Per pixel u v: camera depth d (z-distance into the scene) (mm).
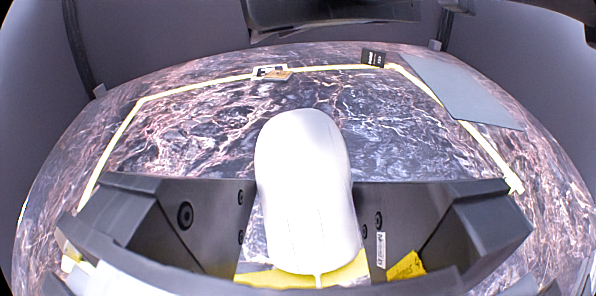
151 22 403
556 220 101
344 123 259
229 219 78
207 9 437
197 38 488
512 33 293
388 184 70
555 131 223
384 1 56
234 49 543
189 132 256
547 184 148
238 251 86
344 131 247
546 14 132
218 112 289
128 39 405
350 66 412
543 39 186
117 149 236
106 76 447
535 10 166
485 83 413
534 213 125
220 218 69
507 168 184
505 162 193
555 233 90
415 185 51
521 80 320
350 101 300
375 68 409
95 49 365
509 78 366
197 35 481
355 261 134
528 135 238
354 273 127
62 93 286
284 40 558
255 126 259
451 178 185
